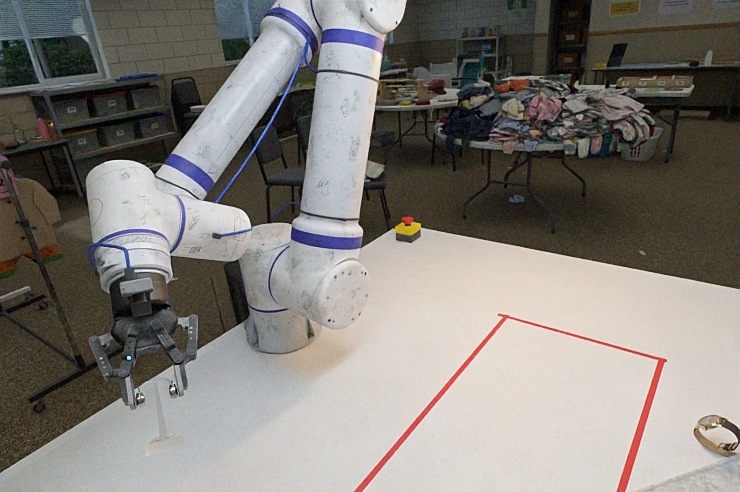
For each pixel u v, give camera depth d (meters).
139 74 6.283
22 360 2.690
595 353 1.086
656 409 0.921
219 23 7.282
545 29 9.030
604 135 3.265
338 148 0.965
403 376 1.067
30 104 5.466
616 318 1.203
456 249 1.646
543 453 0.849
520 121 3.386
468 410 0.958
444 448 0.876
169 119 6.873
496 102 3.556
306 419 0.970
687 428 0.874
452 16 11.156
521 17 10.298
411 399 0.999
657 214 3.862
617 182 4.655
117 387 2.406
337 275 0.984
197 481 0.853
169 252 0.718
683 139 5.936
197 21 6.954
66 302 3.285
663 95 4.834
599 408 0.935
